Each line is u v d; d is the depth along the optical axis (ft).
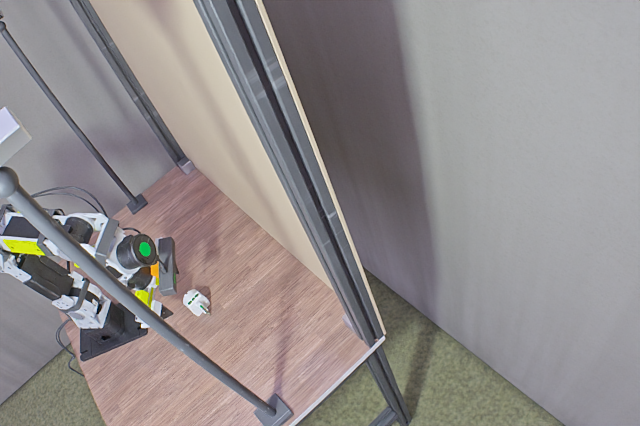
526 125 2.154
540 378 4.014
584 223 2.254
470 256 3.580
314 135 4.469
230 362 3.098
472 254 3.530
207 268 3.712
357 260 2.251
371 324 2.761
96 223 2.585
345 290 2.318
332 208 1.919
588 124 1.827
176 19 1.877
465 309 4.396
